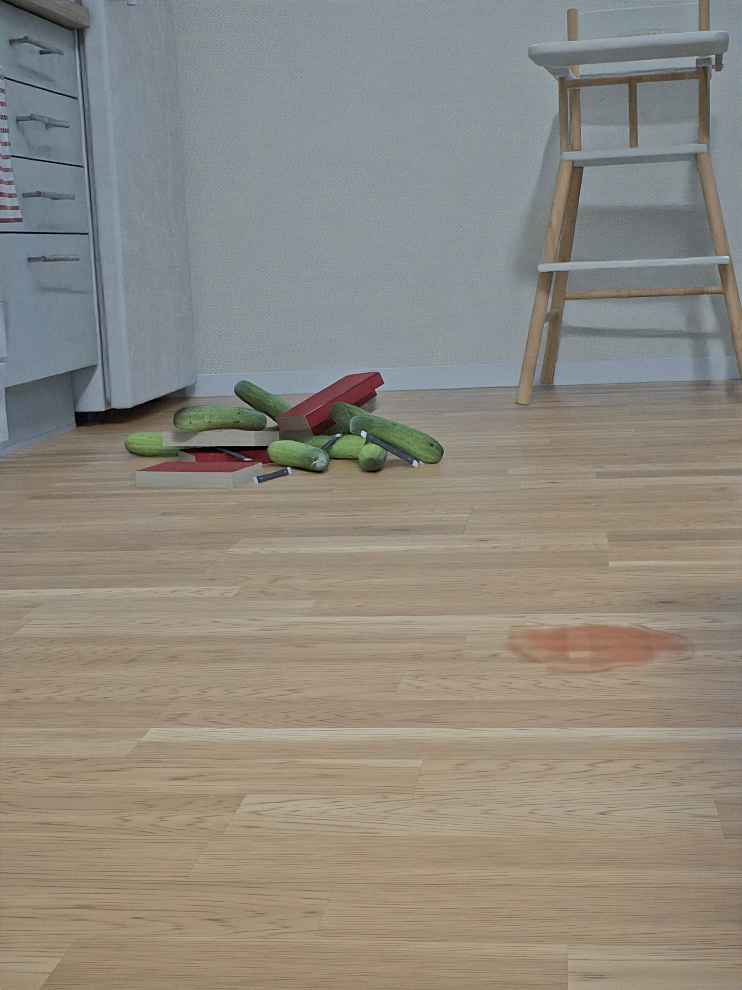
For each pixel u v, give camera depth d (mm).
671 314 3737
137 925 812
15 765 1083
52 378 3177
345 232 3812
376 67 3734
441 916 806
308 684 1253
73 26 3131
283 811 969
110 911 831
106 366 3299
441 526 1938
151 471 2385
